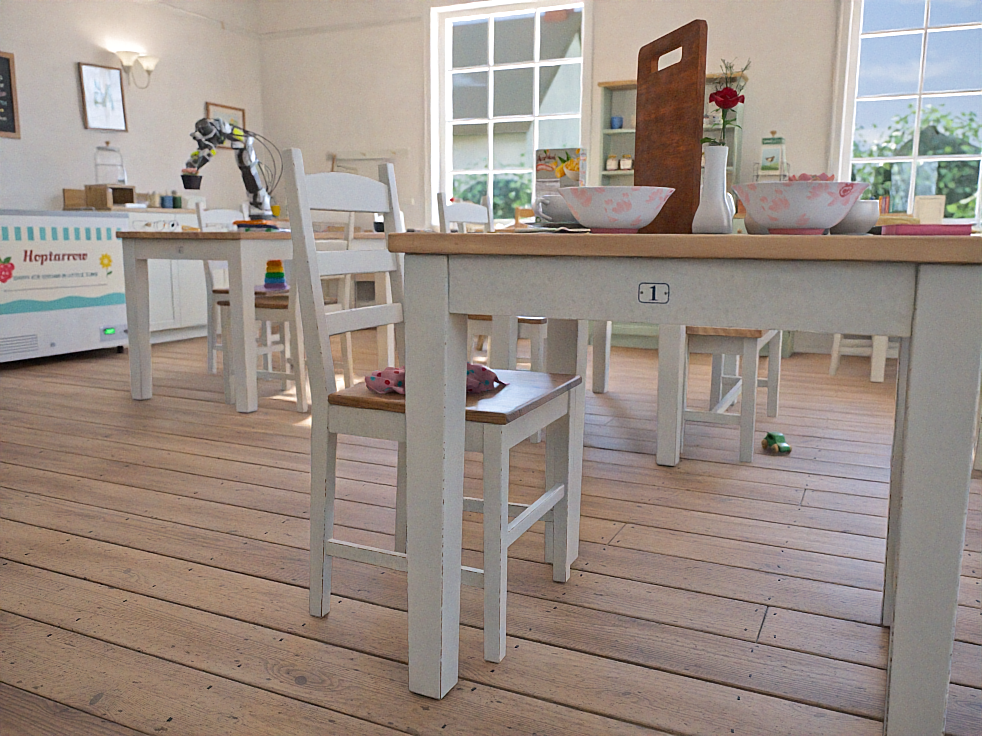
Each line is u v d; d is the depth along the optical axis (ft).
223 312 11.686
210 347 14.317
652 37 18.050
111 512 7.303
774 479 8.420
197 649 4.916
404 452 6.172
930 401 3.162
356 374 14.499
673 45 4.432
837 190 3.376
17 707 4.307
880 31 16.534
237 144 12.928
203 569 6.086
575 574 6.037
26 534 6.759
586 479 8.374
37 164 16.932
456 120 20.772
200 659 4.802
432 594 4.285
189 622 5.255
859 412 11.641
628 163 18.115
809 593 5.741
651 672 4.695
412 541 4.290
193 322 19.143
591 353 17.227
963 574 6.083
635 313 3.631
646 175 4.810
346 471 8.599
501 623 4.748
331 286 22.648
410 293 4.080
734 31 17.321
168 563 6.191
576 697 4.434
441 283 3.998
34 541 6.605
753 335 8.597
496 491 4.602
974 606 5.562
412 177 21.086
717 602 5.592
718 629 5.209
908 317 3.174
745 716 4.265
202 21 20.590
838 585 5.881
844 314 3.269
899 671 3.353
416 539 4.278
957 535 3.190
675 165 4.457
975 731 4.151
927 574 3.255
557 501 5.633
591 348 18.009
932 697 3.313
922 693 3.327
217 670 4.683
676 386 8.661
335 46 21.499
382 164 5.898
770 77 17.152
